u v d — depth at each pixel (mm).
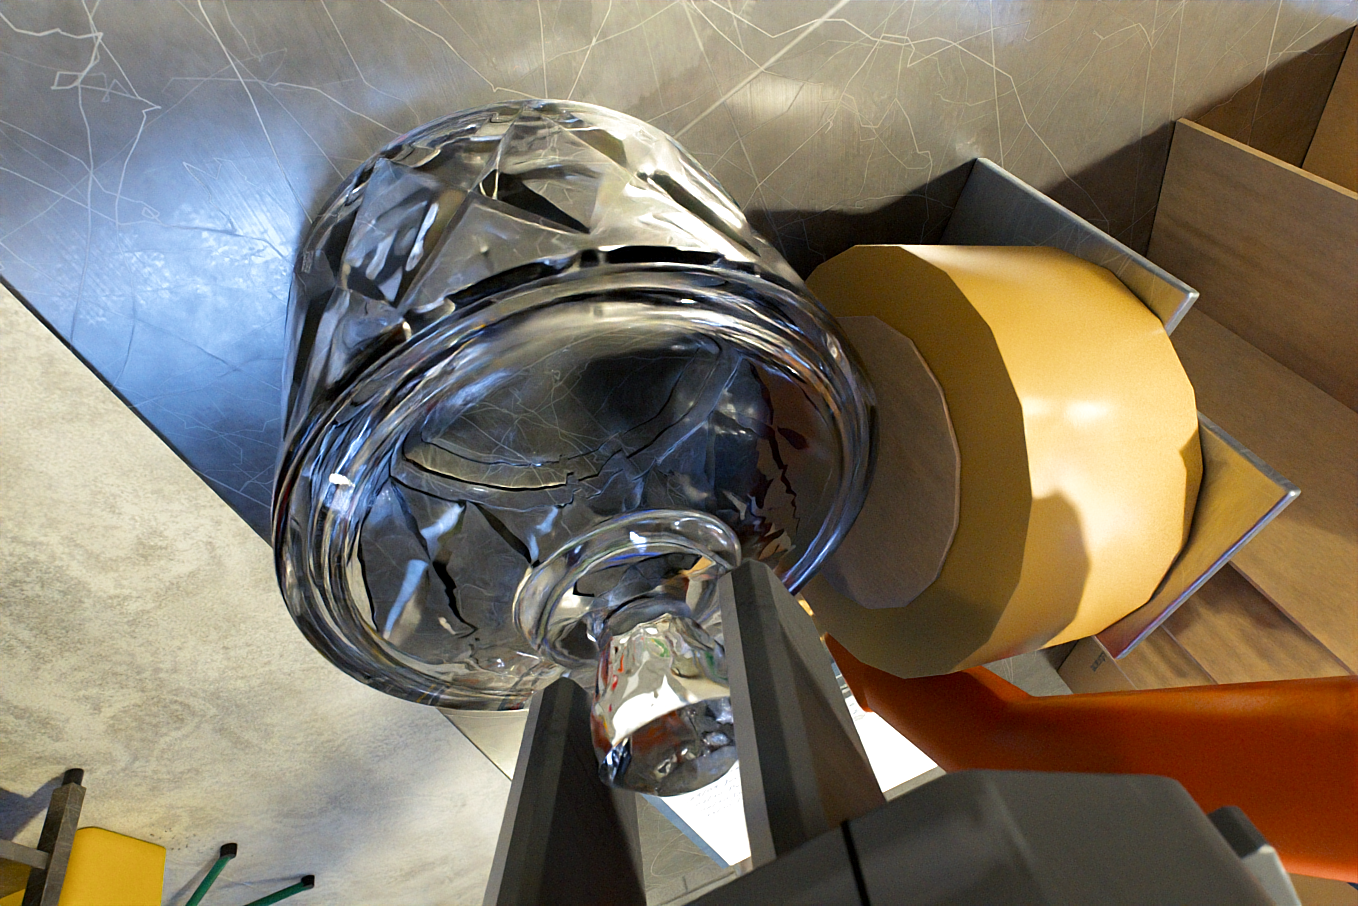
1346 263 187
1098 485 138
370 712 1703
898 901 54
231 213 146
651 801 453
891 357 163
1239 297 225
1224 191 212
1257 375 222
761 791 82
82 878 1556
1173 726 126
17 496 1028
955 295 145
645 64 153
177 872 1907
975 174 201
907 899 53
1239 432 214
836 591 197
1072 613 152
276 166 143
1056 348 141
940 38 172
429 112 146
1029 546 135
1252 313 223
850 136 182
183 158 137
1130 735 133
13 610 1160
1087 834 54
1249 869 60
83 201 136
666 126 164
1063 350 142
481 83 145
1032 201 184
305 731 1665
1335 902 389
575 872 103
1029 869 51
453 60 141
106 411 988
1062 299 151
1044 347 140
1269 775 109
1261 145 236
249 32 127
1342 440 202
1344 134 232
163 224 143
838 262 182
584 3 142
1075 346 143
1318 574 184
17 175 130
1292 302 208
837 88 172
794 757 83
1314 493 196
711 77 160
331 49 133
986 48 178
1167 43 196
